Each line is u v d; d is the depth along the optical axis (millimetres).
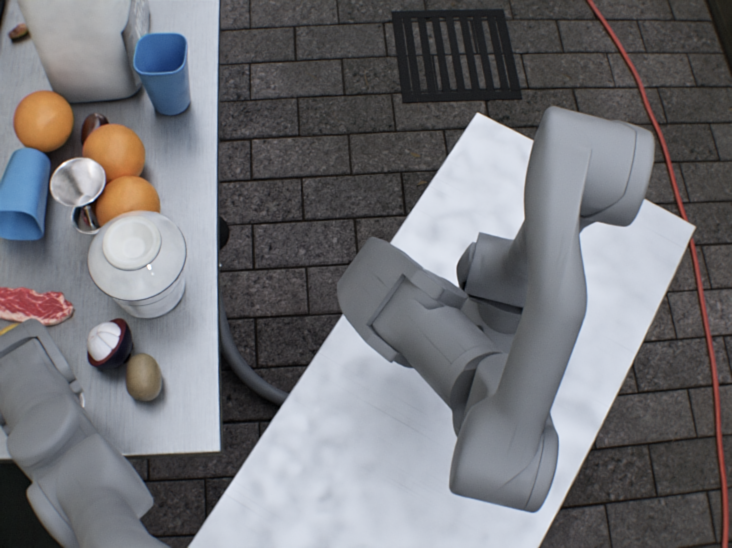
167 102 1111
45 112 1053
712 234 1819
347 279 882
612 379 999
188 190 1098
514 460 628
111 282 940
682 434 1631
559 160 559
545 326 573
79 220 1059
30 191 1027
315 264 1755
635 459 1608
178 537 1518
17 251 1053
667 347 1706
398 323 808
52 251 1055
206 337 1017
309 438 957
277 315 1709
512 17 2052
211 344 1013
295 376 1654
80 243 1061
